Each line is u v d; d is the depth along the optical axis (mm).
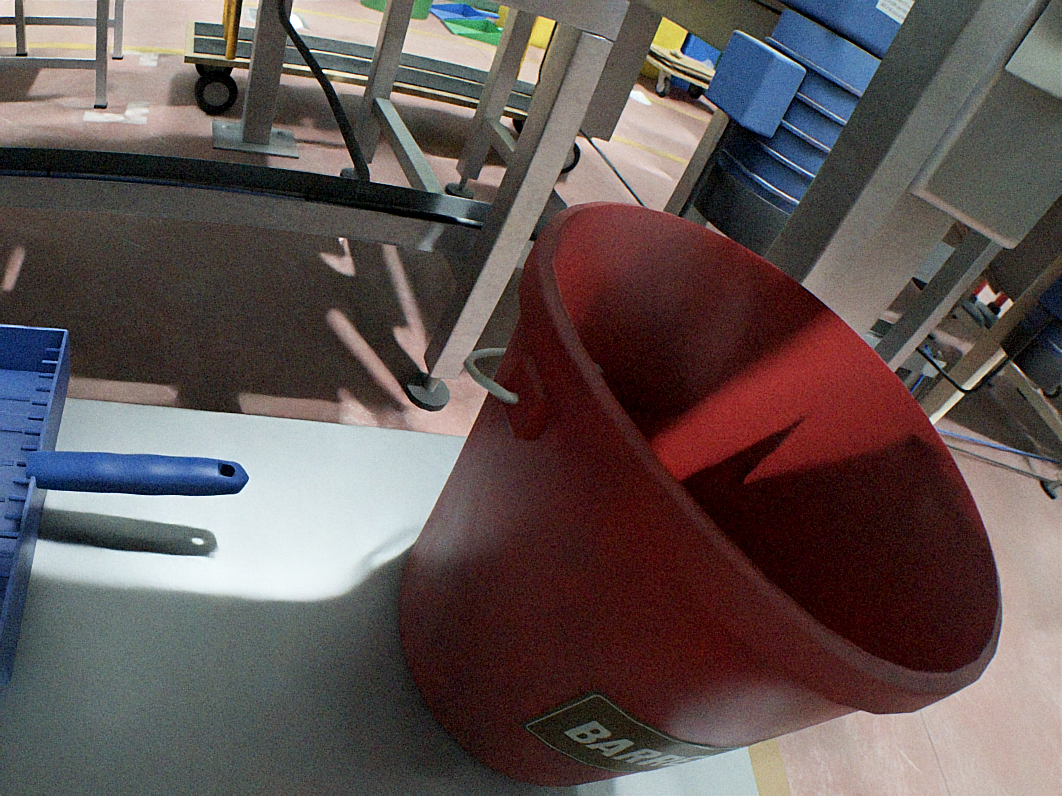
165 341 860
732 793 284
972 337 1241
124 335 865
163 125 1316
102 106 1360
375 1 2284
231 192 683
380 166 1260
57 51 1643
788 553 260
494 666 263
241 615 377
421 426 784
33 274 945
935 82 161
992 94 229
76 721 332
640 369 330
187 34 1354
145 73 1537
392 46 969
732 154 403
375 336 892
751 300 267
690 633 158
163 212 709
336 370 841
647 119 1882
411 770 315
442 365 752
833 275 266
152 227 1041
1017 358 447
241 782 312
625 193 1354
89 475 374
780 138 352
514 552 235
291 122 1375
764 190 383
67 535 408
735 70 351
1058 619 528
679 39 2253
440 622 307
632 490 160
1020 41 193
